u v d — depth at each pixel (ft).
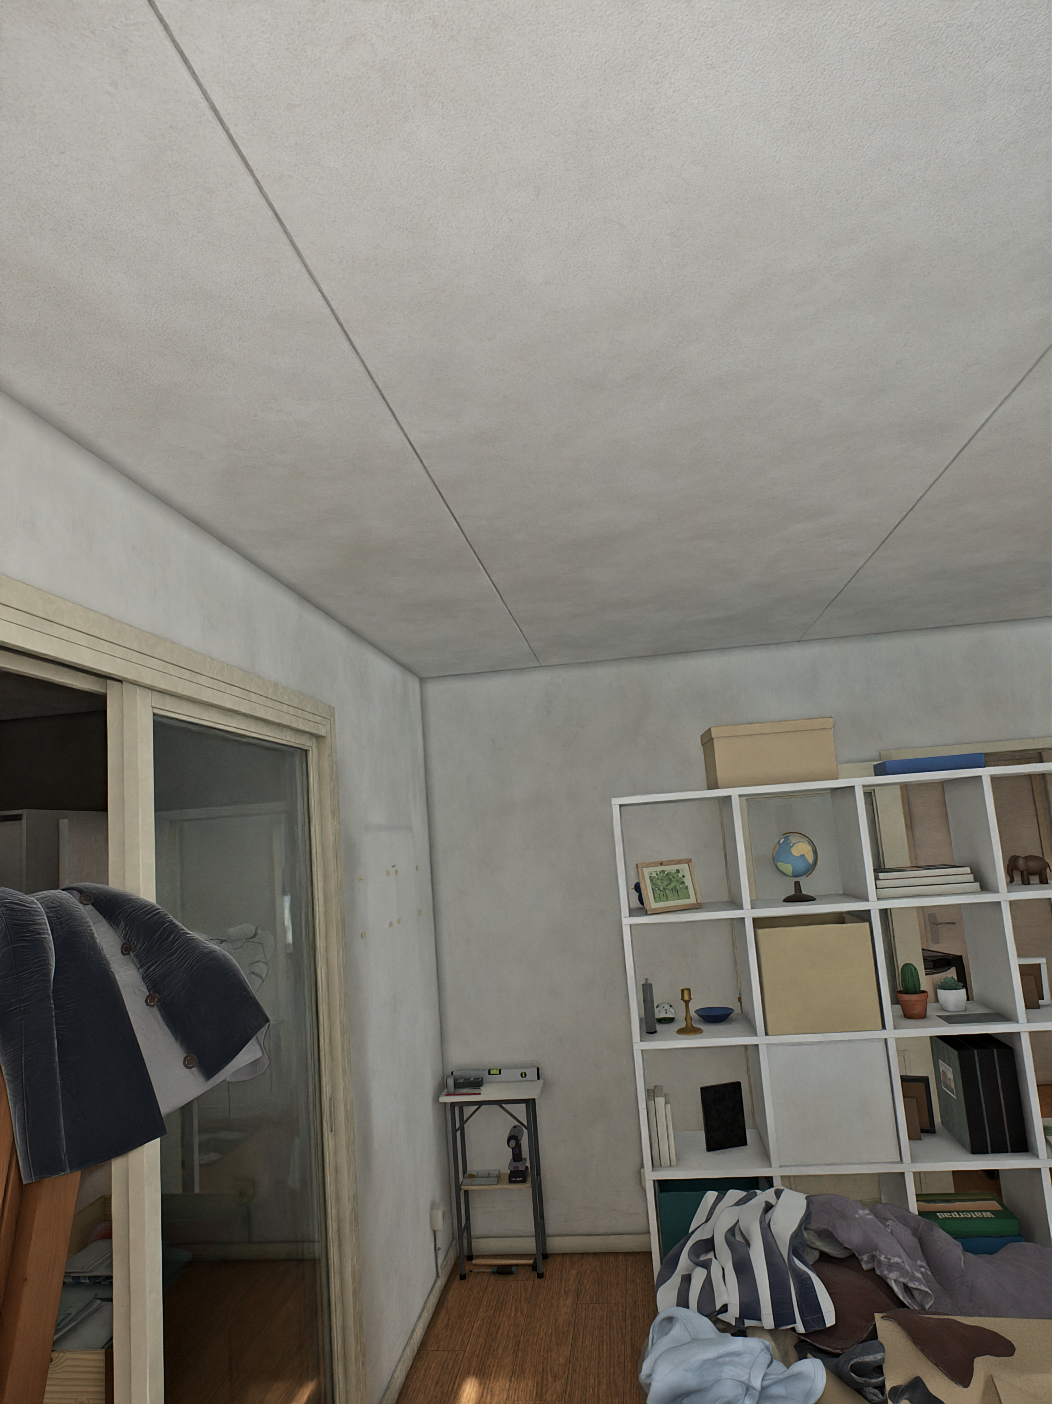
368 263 4.079
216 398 5.169
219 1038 5.024
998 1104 8.576
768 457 6.620
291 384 5.078
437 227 3.876
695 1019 9.734
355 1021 9.757
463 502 7.043
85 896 5.350
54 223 3.677
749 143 3.531
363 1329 8.993
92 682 6.113
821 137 3.528
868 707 13.441
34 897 5.141
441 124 3.322
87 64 2.963
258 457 5.974
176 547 6.732
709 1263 6.219
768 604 11.175
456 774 14.111
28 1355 5.333
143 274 4.037
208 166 3.438
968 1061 8.659
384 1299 9.855
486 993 13.602
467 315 4.542
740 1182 9.556
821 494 7.470
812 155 3.621
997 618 13.108
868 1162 8.546
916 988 9.027
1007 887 9.166
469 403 5.457
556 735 13.990
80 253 3.868
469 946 13.728
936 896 8.807
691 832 13.530
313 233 3.854
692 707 13.777
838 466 6.894
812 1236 6.247
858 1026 8.654
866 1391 5.408
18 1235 5.309
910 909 12.818
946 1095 9.122
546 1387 9.826
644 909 9.810
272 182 3.544
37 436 5.194
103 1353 6.346
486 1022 13.545
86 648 5.414
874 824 13.080
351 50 2.986
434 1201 12.310
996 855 8.705
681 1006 13.216
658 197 3.795
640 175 3.659
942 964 14.835
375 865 11.030
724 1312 5.862
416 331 4.649
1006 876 19.459
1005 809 19.643
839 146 3.583
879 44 3.120
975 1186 14.128
